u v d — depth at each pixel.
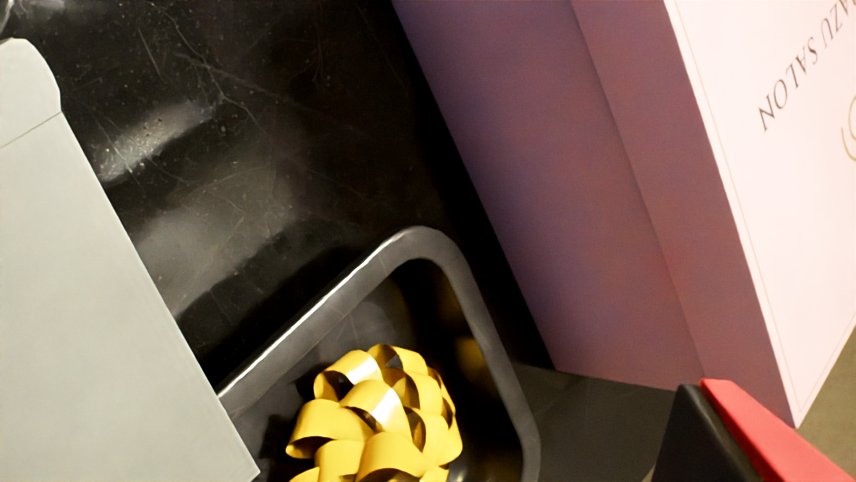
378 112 0.318
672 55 0.262
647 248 0.317
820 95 0.317
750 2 0.283
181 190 0.272
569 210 0.328
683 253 0.303
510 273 0.366
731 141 0.279
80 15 0.248
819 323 0.325
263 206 0.291
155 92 0.264
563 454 0.393
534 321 0.376
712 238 0.293
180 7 0.268
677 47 0.260
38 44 0.241
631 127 0.286
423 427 0.300
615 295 0.340
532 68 0.300
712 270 0.300
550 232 0.340
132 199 0.262
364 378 0.299
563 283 0.352
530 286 0.364
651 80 0.271
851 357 0.474
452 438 0.311
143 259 0.265
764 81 0.291
